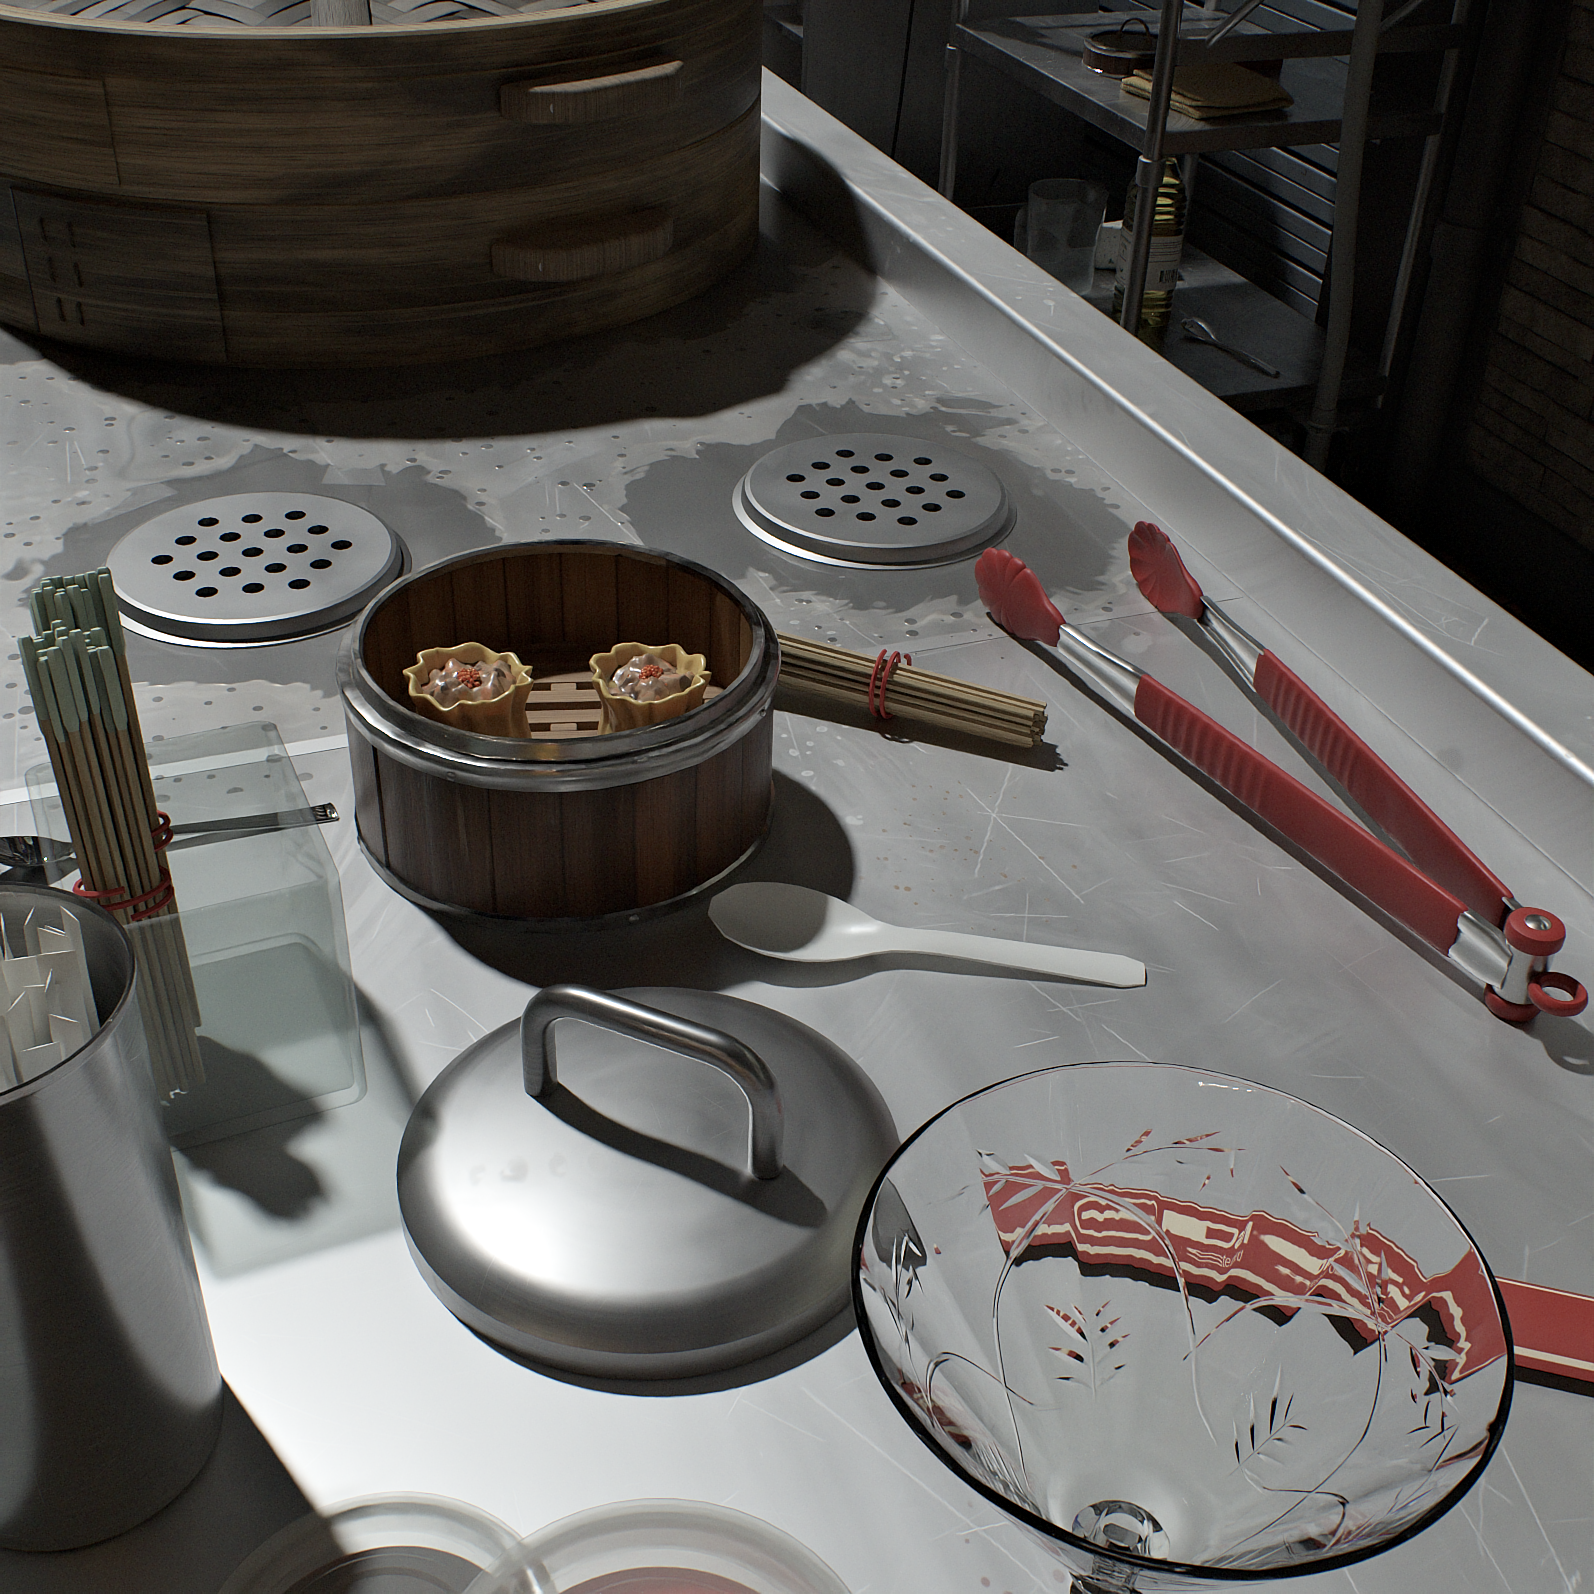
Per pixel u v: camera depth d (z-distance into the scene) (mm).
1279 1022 527
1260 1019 528
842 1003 528
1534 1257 459
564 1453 405
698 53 908
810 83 3050
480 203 860
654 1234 433
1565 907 574
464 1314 430
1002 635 698
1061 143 3265
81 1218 339
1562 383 2379
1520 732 596
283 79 807
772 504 764
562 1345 418
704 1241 433
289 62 802
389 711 531
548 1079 466
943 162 2861
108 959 358
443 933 547
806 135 1100
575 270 870
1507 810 608
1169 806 612
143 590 690
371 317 872
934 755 632
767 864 579
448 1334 430
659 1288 422
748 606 582
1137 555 729
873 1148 462
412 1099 491
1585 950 557
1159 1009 530
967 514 762
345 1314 434
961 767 626
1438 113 2433
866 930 549
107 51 804
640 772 523
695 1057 436
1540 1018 531
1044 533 767
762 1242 434
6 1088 322
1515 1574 387
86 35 802
